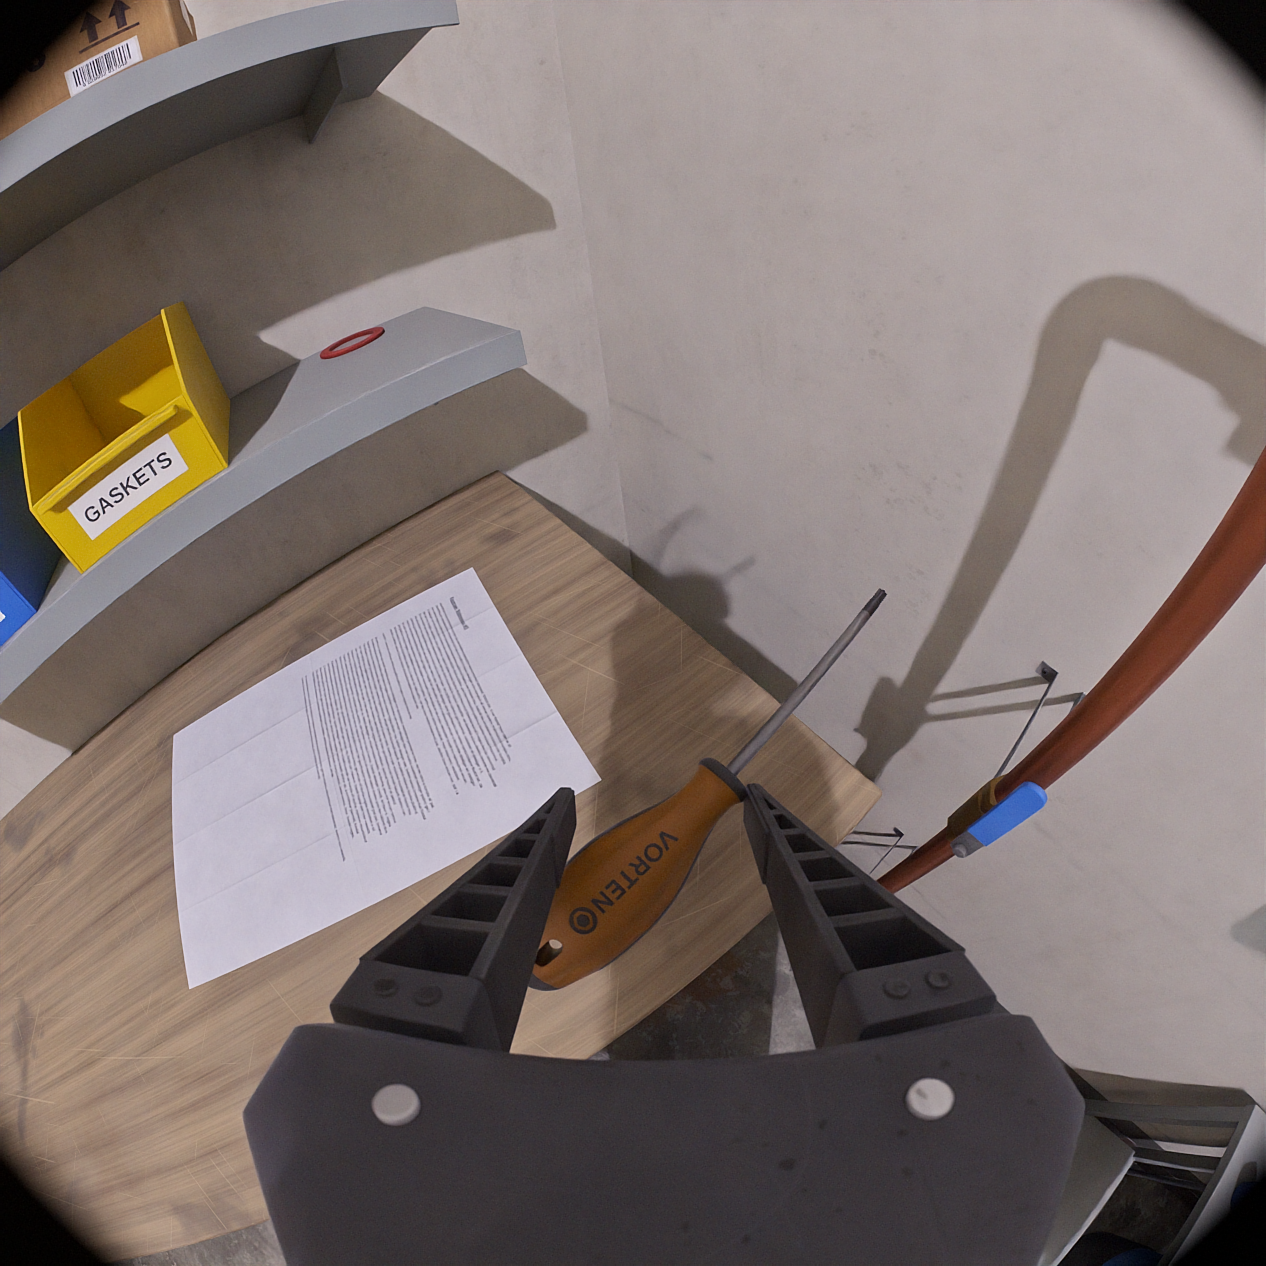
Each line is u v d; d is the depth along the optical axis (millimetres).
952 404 334
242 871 335
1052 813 433
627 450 777
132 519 238
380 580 557
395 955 77
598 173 455
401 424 559
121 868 327
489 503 631
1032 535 333
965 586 417
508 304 548
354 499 573
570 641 470
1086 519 286
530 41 327
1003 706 440
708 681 428
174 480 249
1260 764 206
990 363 289
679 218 424
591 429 751
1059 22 93
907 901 799
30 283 184
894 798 684
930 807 620
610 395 724
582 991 280
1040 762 258
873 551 493
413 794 381
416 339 383
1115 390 221
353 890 328
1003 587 381
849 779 358
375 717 433
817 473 499
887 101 210
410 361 339
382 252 417
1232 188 86
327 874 337
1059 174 166
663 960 290
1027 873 502
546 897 119
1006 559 365
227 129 213
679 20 251
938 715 529
